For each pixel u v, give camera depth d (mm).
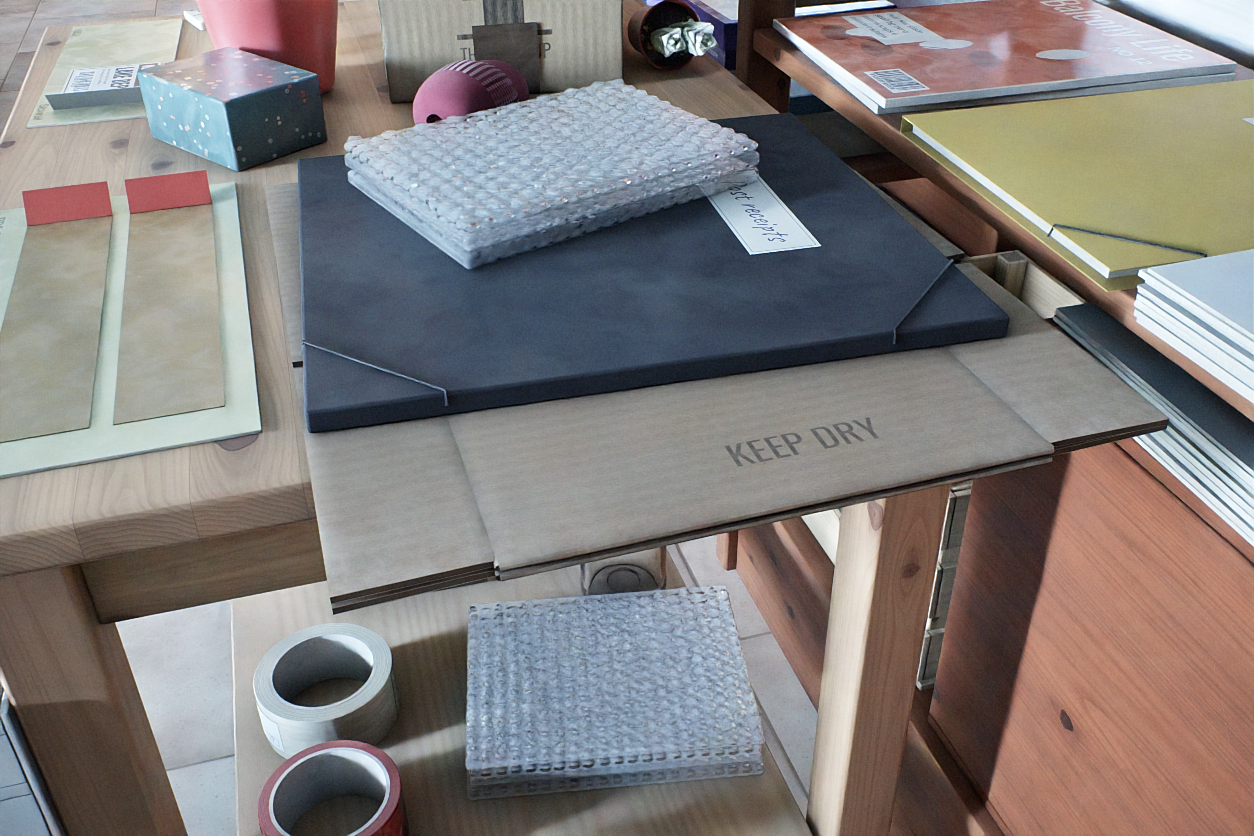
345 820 840
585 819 839
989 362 549
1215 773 604
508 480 476
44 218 704
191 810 1061
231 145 766
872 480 474
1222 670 586
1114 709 679
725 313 565
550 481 475
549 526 451
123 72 950
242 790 863
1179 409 586
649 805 849
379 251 626
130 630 1255
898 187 1448
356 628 935
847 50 887
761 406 519
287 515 498
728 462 484
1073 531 688
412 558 436
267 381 557
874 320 558
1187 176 682
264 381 557
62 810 588
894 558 670
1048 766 758
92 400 541
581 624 1005
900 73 839
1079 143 727
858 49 889
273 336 593
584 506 461
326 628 935
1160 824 655
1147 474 617
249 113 766
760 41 977
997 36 914
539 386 517
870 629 697
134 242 681
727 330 551
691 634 994
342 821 840
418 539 445
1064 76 831
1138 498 626
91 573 536
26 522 470
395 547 442
